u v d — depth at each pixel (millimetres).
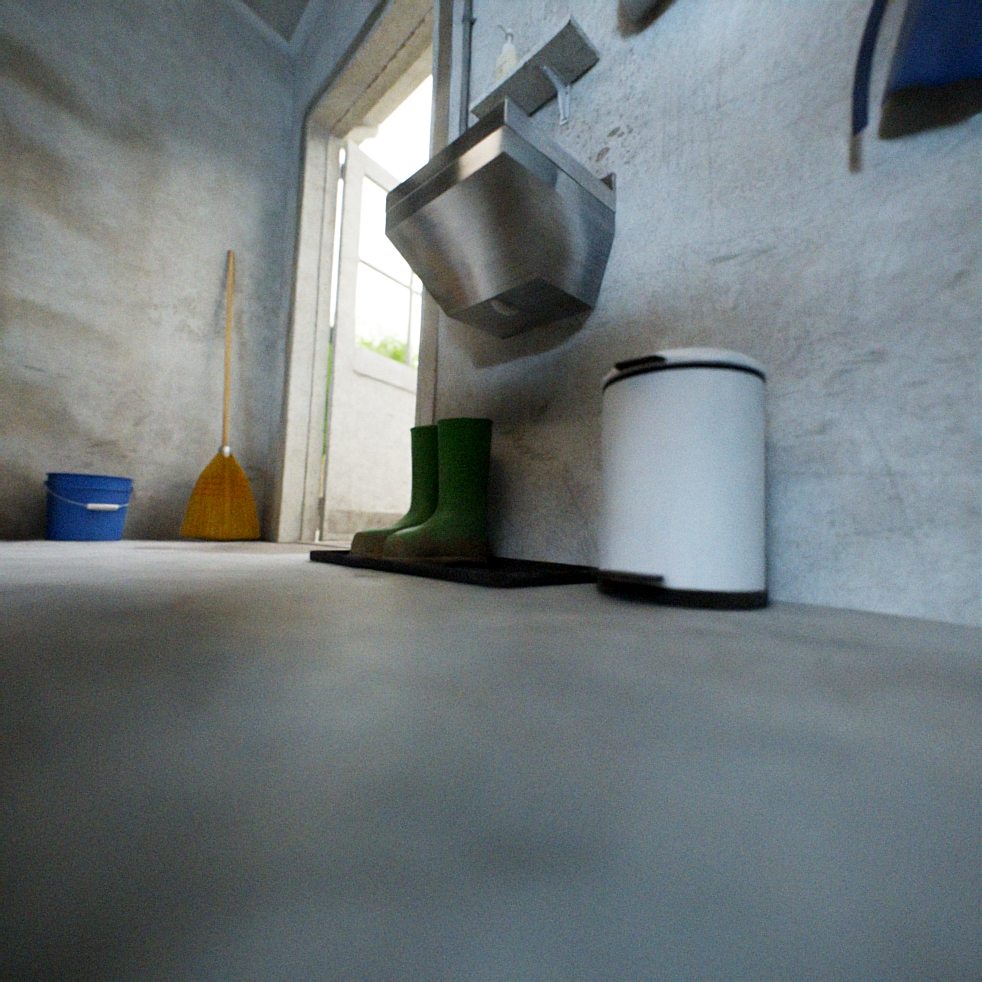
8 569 902
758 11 1013
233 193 2511
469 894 139
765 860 161
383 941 124
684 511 725
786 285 915
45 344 2029
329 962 120
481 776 204
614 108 1223
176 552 1435
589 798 191
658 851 161
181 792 186
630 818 179
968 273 757
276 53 2698
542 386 1303
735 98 1018
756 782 210
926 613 745
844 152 877
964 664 466
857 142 868
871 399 811
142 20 2344
